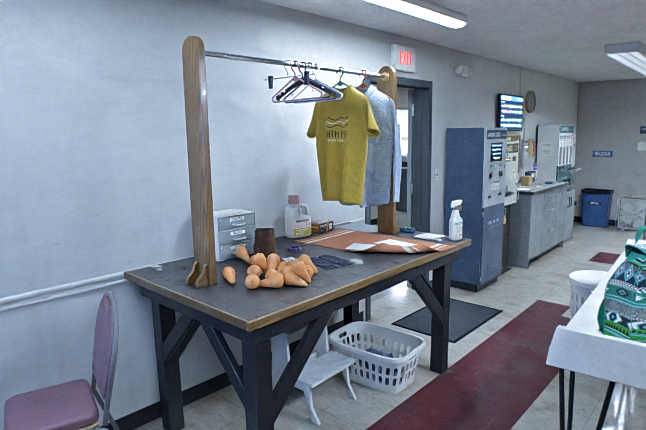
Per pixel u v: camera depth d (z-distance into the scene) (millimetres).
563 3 3111
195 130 2149
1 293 2096
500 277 5324
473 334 3832
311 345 2204
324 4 3111
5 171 2064
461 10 3302
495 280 5173
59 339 2302
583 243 6839
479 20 3603
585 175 8281
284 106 3237
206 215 2179
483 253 4773
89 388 2133
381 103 2912
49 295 2244
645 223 3221
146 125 2531
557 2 3088
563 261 5915
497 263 5065
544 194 5829
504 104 5748
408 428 2616
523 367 3266
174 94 2632
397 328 3989
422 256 2710
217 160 2884
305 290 2154
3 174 2059
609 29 3901
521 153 6435
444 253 2866
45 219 2206
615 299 1670
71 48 2214
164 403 2587
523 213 5587
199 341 2913
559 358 1665
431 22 3662
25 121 2103
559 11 3323
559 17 3500
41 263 2211
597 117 8027
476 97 5316
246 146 3035
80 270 2348
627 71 6663
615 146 7900
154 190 2602
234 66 2906
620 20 3575
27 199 2141
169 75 2598
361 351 2983
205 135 2128
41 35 2113
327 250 2891
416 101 4655
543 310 4305
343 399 2925
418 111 4644
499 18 3539
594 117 8059
